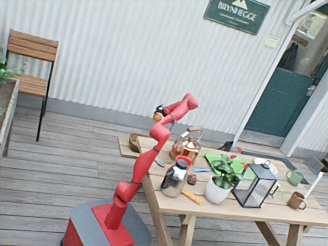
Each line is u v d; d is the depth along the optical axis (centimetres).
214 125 428.0
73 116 372.8
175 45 357.9
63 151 312.2
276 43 383.8
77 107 368.2
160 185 189.5
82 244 194.6
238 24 360.6
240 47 377.9
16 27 311.1
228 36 365.9
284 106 460.6
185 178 182.0
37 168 279.8
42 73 339.4
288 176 259.2
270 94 444.1
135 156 264.6
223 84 398.2
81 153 319.3
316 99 451.9
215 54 374.1
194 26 352.5
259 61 392.4
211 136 434.4
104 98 370.3
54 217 241.4
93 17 322.8
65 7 312.5
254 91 414.4
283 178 253.3
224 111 417.9
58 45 329.8
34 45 303.1
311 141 483.2
